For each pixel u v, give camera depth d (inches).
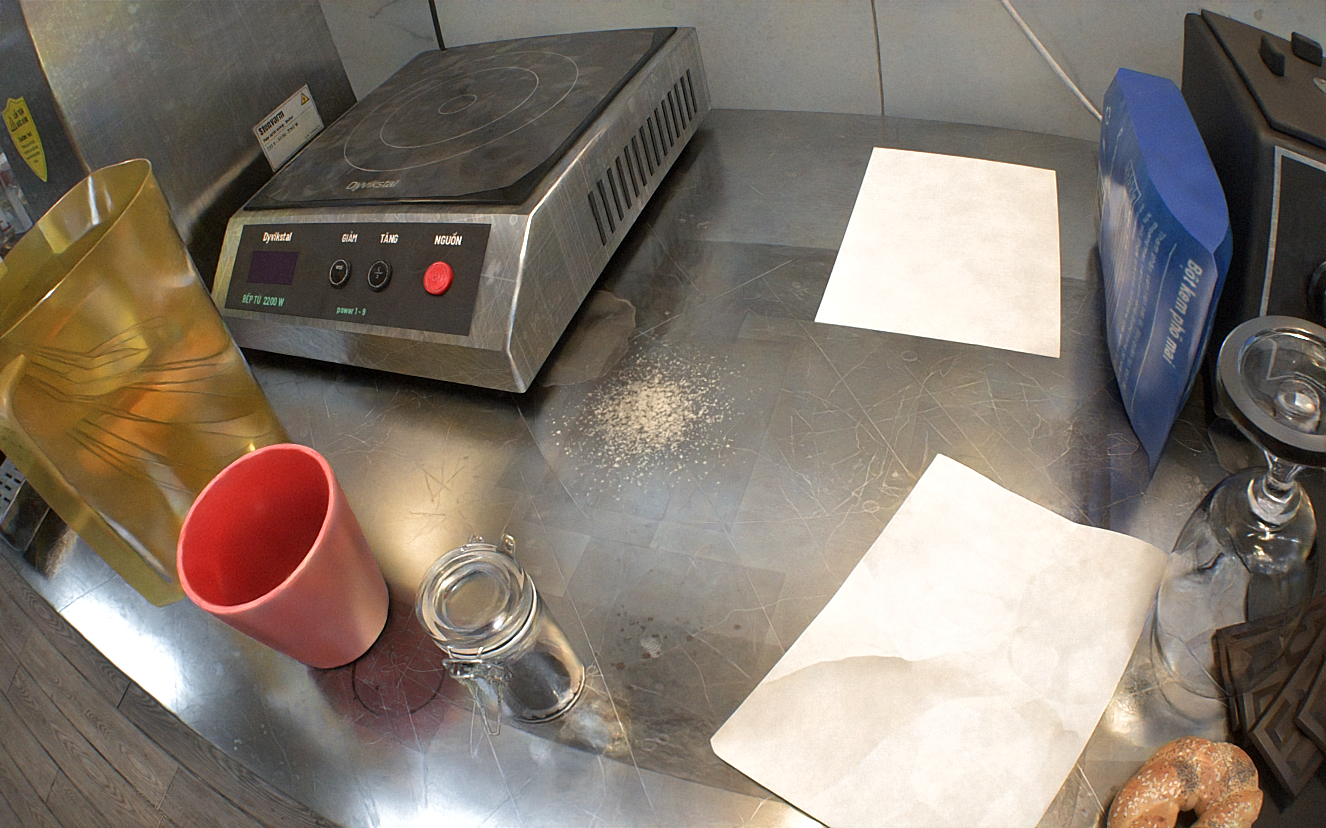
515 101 24.44
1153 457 14.95
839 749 12.53
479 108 24.73
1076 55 22.93
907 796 11.60
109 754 47.86
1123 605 12.69
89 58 17.81
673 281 22.98
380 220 21.33
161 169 22.17
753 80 29.42
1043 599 13.73
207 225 24.72
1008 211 22.37
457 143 23.11
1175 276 12.64
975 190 23.40
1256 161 11.86
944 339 19.28
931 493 16.05
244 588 16.05
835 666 13.76
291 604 13.56
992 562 14.62
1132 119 15.10
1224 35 14.42
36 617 60.15
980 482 15.98
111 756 47.71
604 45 26.54
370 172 23.24
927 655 13.74
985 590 14.28
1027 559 14.51
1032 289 19.85
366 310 21.06
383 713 15.15
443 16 31.56
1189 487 14.48
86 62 17.75
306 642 14.64
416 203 21.11
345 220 21.90
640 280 23.32
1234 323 13.68
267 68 25.64
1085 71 23.21
